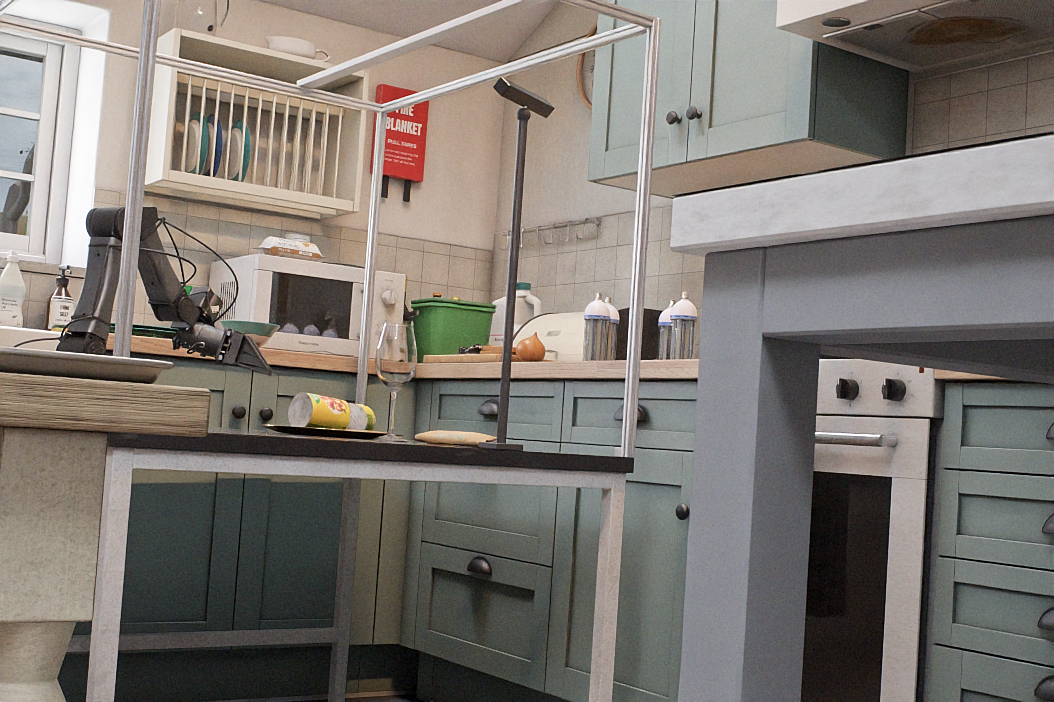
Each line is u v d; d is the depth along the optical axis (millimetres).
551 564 3068
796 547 517
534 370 3156
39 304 3655
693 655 521
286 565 3432
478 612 3315
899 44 2847
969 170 421
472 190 4468
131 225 1998
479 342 3887
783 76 2995
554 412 3112
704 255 546
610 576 2555
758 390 506
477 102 4484
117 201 3781
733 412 514
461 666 3462
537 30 4414
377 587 3573
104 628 1977
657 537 2784
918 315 445
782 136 2970
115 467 1990
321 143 4014
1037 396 2063
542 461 2449
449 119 4421
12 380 901
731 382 517
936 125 3011
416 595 3554
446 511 3482
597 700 2540
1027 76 2822
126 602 3195
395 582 3603
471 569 3293
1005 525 2098
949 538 2174
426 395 3605
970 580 2133
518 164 2466
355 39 4226
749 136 3058
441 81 4405
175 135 3888
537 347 3254
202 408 977
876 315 460
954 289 434
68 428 924
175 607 3264
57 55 3981
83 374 956
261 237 4028
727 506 512
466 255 4442
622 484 2575
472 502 3383
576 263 4102
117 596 1990
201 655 3359
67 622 973
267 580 3402
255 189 3764
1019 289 414
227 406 3339
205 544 3310
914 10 2638
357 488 3404
